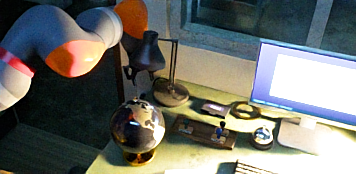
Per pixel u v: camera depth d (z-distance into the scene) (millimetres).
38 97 2900
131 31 1367
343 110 1406
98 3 4202
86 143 2535
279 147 1526
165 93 1744
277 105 1493
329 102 1409
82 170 1980
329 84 1371
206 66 1768
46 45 994
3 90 970
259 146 1506
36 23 995
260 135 1496
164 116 1655
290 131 1583
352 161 1477
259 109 1696
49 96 2912
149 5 1693
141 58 1332
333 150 1520
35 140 2544
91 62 1051
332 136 1583
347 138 1576
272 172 1394
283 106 1486
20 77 992
